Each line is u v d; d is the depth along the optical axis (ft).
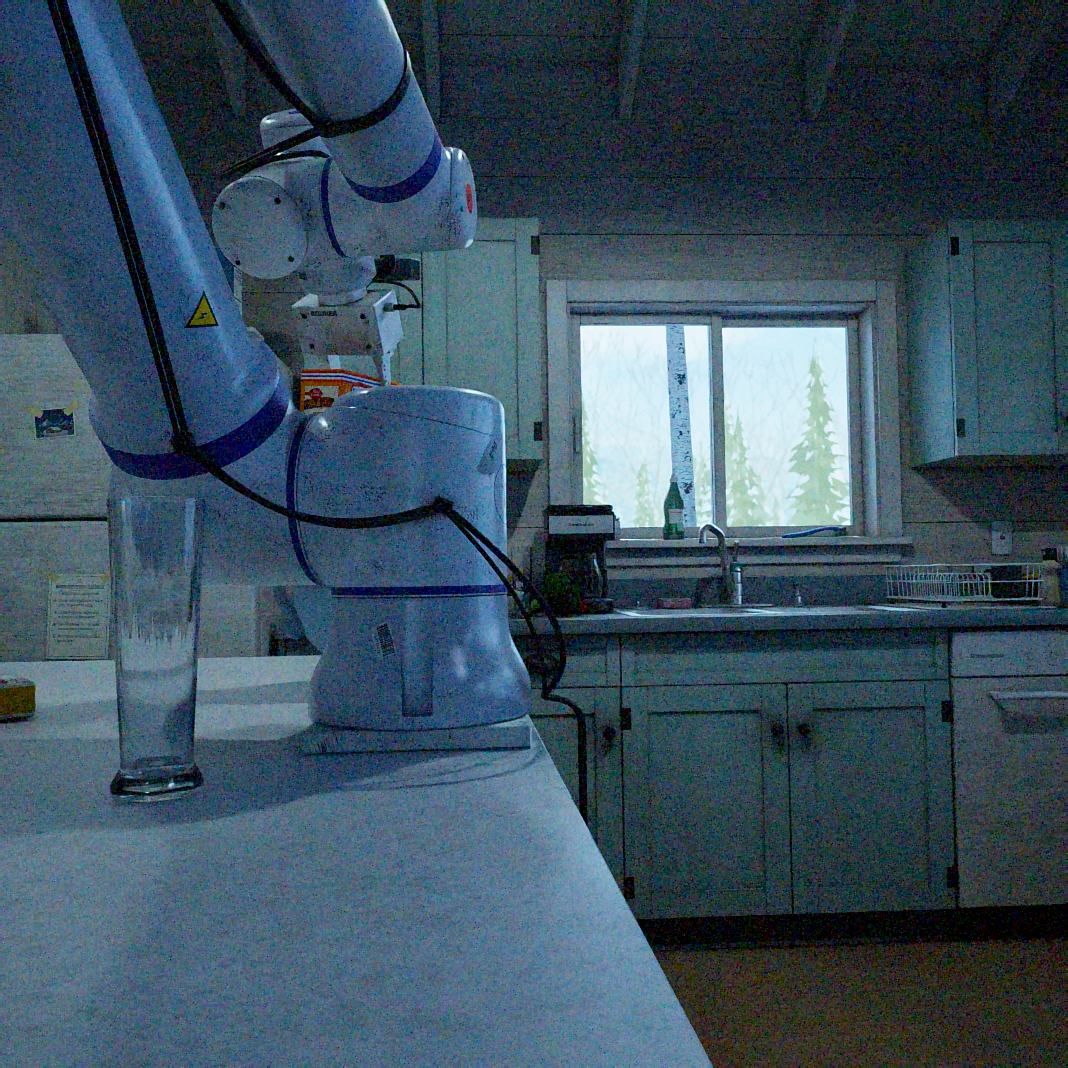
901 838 8.505
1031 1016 7.174
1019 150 10.830
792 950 8.485
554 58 10.586
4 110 1.860
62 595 7.678
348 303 3.785
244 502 2.612
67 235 2.050
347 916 1.303
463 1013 1.010
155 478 2.503
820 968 8.094
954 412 9.637
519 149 10.539
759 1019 7.194
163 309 2.232
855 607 9.987
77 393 7.747
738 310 10.789
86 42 1.871
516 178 10.528
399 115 2.616
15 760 2.470
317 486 2.609
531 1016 1.001
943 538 10.628
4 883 1.467
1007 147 10.825
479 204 10.497
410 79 2.608
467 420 2.635
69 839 1.710
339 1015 1.010
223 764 2.375
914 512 10.619
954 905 8.481
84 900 1.384
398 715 2.483
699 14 10.197
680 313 10.811
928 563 10.608
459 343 9.391
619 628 8.305
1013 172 10.817
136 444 2.425
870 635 8.532
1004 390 9.653
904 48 10.633
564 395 10.408
